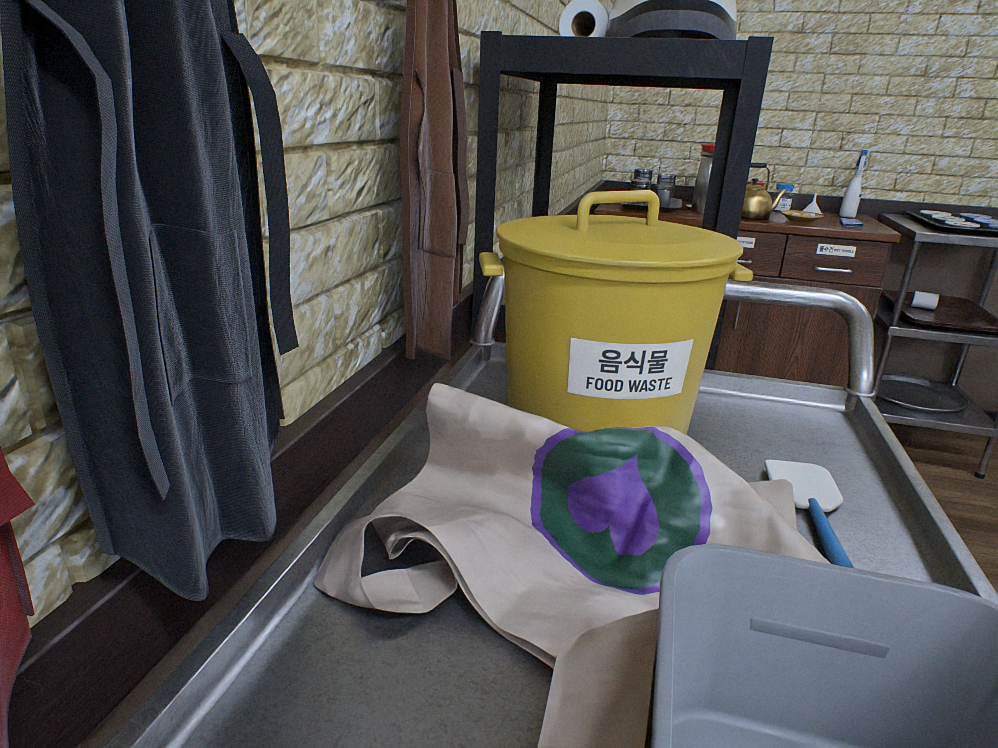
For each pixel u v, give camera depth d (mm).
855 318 734
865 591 300
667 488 453
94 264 316
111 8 289
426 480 526
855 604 303
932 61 2389
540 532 459
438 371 1017
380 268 769
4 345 333
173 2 328
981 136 2434
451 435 494
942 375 2767
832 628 310
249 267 423
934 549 480
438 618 403
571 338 534
